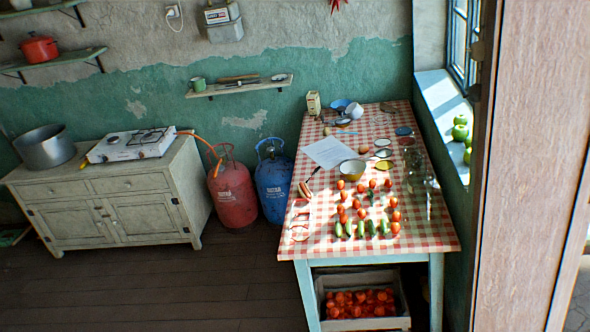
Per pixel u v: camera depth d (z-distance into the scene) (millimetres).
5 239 3240
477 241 1270
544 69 963
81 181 2581
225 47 2520
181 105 2764
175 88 2700
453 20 2157
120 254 2921
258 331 2166
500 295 1375
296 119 2736
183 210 2629
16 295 2731
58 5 2236
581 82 971
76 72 2707
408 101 2532
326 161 2076
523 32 924
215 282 2527
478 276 1340
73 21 2523
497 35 940
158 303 2456
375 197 1752
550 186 1131
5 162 3175
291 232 1646
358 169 1938
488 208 1190
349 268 2182
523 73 973
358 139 2220
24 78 2767
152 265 2761
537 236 1228
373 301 2104
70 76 2727
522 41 935
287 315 2223
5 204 3418
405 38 2388
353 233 1579
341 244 1538
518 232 1226
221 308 2342
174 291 2519
